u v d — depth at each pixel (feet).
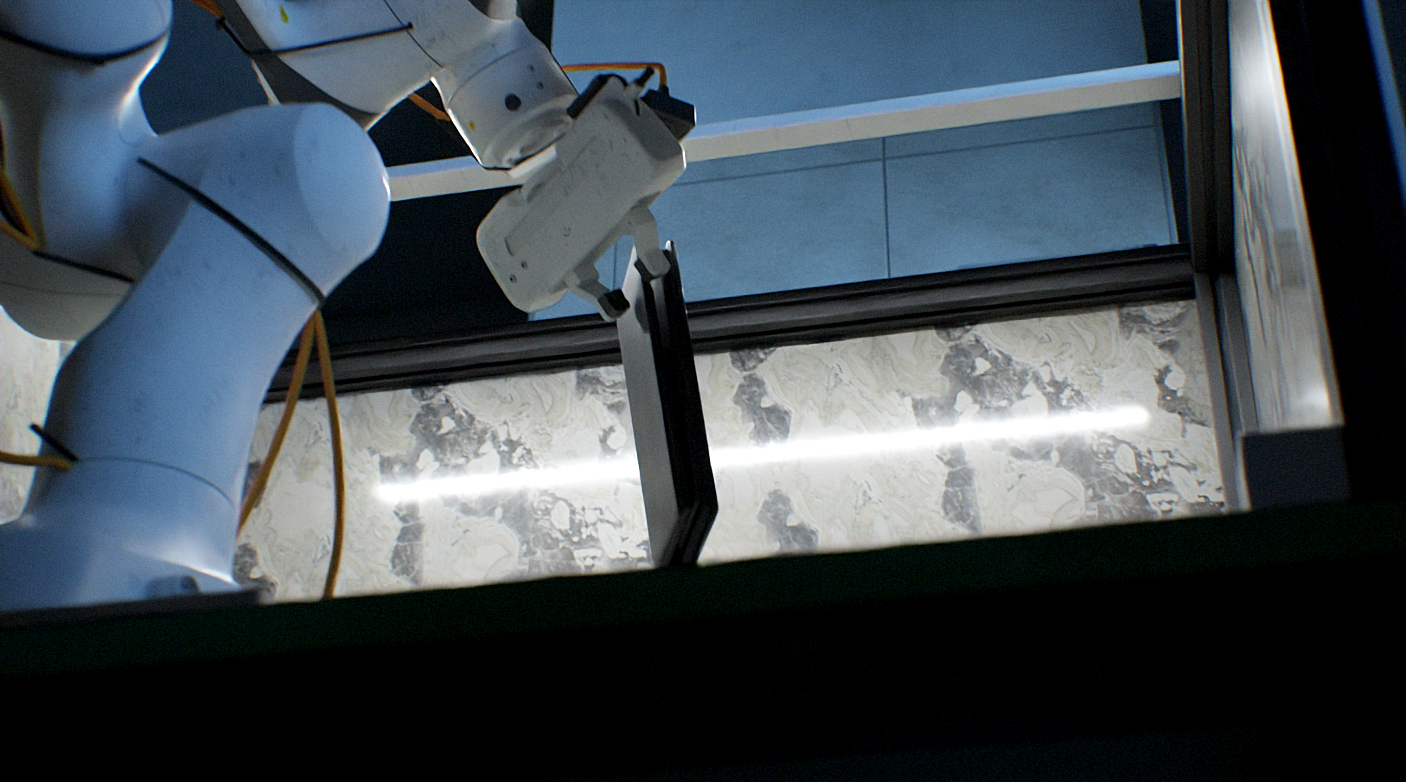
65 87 3.776
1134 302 7.042
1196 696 2.615
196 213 3.830
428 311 14.962
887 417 7.016
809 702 2.697
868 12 10.982
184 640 2.919
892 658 2.704
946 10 10.877
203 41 12.643
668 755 2.793
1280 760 3.151
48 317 4.076
